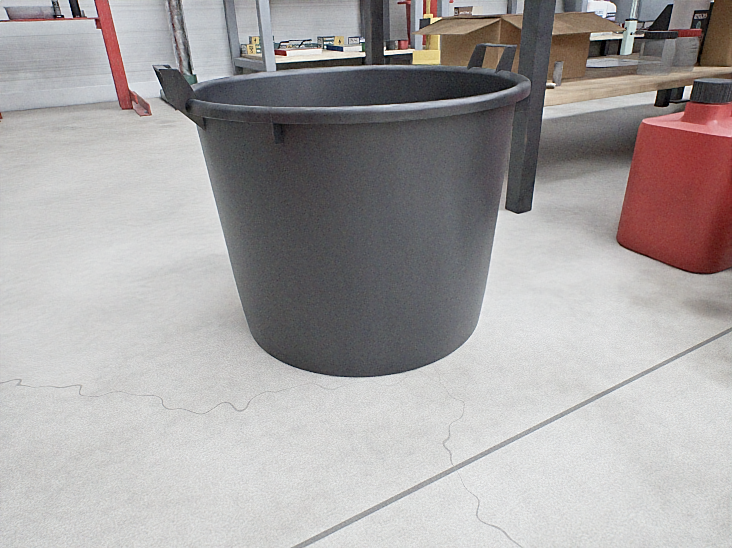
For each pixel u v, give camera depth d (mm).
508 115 527
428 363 605
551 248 894
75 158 1614
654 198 812
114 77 2407
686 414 522
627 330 660
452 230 524
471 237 550
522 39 925
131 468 481
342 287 524
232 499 447
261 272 555
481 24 1134
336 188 469
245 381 592
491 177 538
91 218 1108
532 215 1040
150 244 967
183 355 642
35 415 551
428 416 531
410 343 573
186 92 494
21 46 2516
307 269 521
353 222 486
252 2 2943
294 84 749
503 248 900
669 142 769
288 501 443
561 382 573
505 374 588
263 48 2458
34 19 2108
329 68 762
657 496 436
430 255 524
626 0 3554
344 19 3237
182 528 423
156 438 515
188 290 797
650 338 643
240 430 521
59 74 2633
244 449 498
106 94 2759
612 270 812
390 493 447
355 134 443
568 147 1540
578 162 1387
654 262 833
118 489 460
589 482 451
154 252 933
